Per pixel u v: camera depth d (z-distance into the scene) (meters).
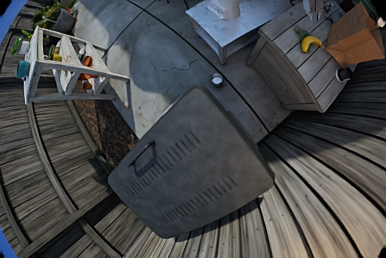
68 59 0.639
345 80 0.350
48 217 0.536
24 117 0.698
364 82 0.298
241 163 0.388
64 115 1.276
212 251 0.451
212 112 0.381
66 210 0.732
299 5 0.355
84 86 0.956
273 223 0.378
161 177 0.458
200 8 0.659
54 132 1.039
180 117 0.405
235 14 0.594
